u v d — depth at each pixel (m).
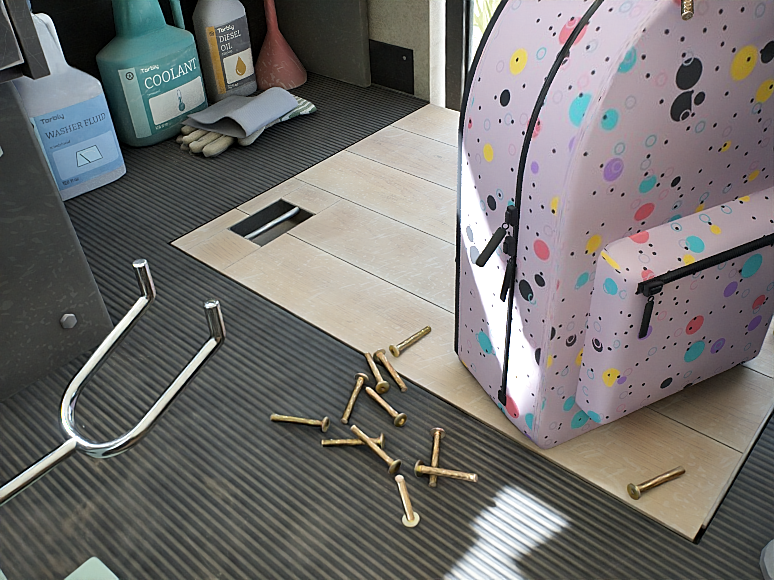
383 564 0.627
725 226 0.611
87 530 0.666
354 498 0.682
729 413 0.746
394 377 0.799
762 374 0.790
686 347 0.653
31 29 0.652
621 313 0.591
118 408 0.788
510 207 0.592
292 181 1.179
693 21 0.490
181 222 1.091
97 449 0.439
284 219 1.096
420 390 0.791
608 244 0.588
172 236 1.061
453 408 0.768
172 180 1.198
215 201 1.137
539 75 0.546
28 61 0.661
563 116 0.525
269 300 0.933
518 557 0.627
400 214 1.083
